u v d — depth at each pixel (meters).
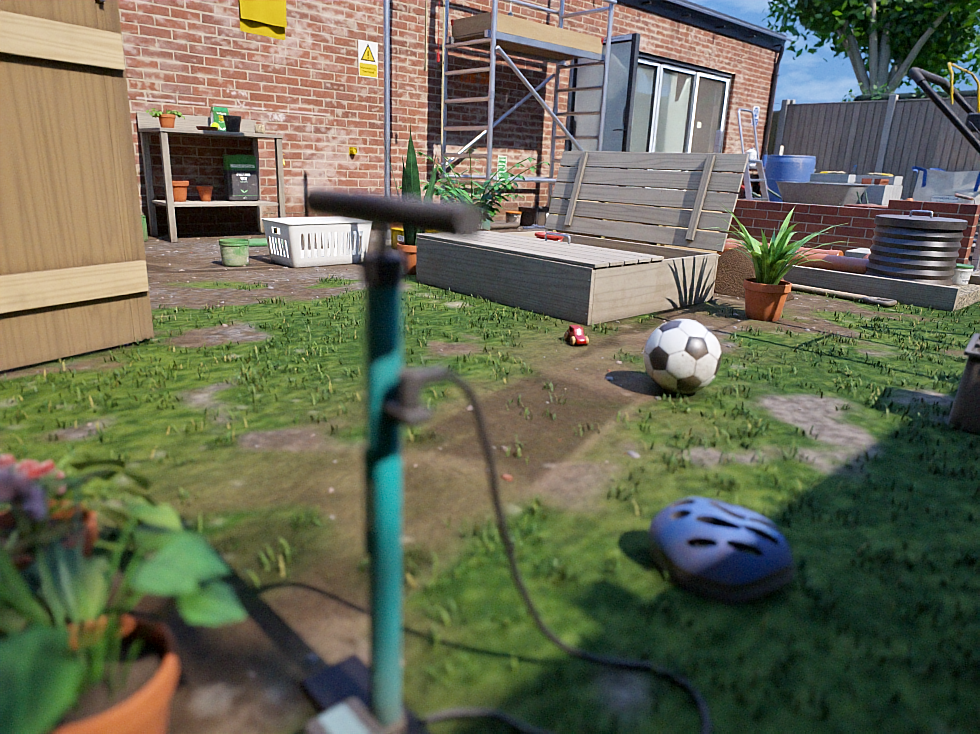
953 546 1.186
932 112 9.703
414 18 6.212
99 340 2.101
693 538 1.026
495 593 1.005
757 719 0.789
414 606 0.969
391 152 6.383
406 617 0.945
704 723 0.773
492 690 0.820
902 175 10.114
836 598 1.005
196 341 2.286
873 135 10.317
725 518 1.034
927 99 9.714
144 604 0.950
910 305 3.471
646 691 0.828
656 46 8.678
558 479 1.381
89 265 2.034
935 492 1.390
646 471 1.434
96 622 0.652
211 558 0.654
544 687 0.828
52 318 1.966
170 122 4.796
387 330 0.596
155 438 1.501
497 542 1.142
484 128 6.059
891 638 0.941
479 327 2.640
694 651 0.900
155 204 5.096
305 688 0.798
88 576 0.810
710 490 1.359
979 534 1.230
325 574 1.035
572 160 4.060
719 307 3.222
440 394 1.859
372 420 0.621
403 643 0.894
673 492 1.344
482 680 0.835
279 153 5.130
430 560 1.082
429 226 0.516
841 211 5.143
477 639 0.907
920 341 2.698
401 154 6.461
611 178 3.838
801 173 8.257
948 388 2.096
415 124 6.492
